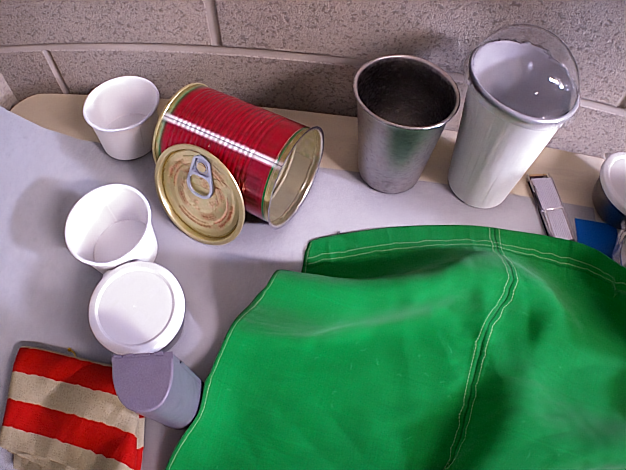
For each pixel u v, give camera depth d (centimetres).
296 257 41.5
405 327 38.1
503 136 34.1
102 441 31.7
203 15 41.8
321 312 34.3
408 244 41.7
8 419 32.8
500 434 31.3
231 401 35.3
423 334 37.9
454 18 38.0
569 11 34.3
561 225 42.0
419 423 34.7
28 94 54.5
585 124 45.2
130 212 41.7
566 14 34.7
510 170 37.4
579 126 45.7
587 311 38.4
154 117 44.1
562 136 47.6
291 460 33.6
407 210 43.5
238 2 40.1
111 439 31.5
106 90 44.9
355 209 43.6
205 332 38.4
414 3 37.5
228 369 36.3
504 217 43.2
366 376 36.4
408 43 41.4
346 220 43.1
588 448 29.9
